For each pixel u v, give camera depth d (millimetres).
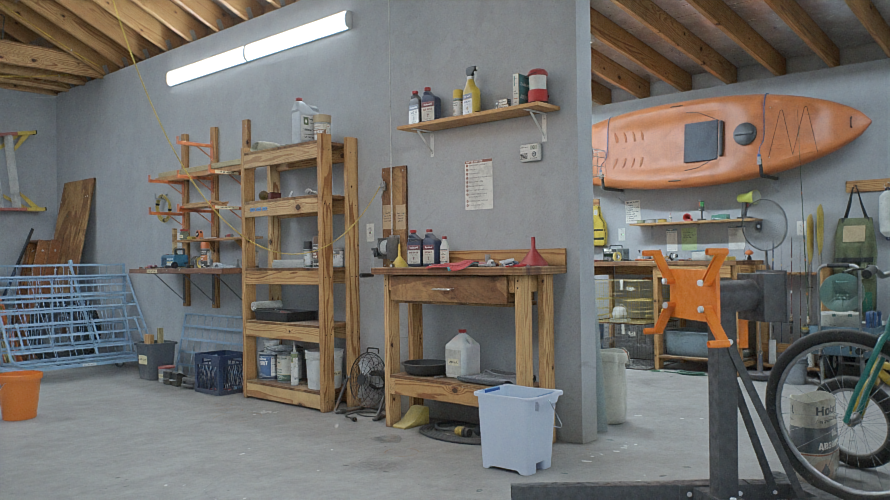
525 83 3978
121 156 7240
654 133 6796
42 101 8157
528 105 3843
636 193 7126
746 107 6178
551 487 2660
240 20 6149
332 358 4810
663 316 2666
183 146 6404
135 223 7055
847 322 5321
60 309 6415
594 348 3967
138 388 5786
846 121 5667
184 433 4239
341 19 5017
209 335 6126
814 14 5508
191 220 6394
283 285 5543
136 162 7040
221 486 3227
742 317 2609
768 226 5838
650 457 3594
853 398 2762
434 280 4059
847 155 5926
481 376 4055
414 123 4379
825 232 6033
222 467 3525
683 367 6471
